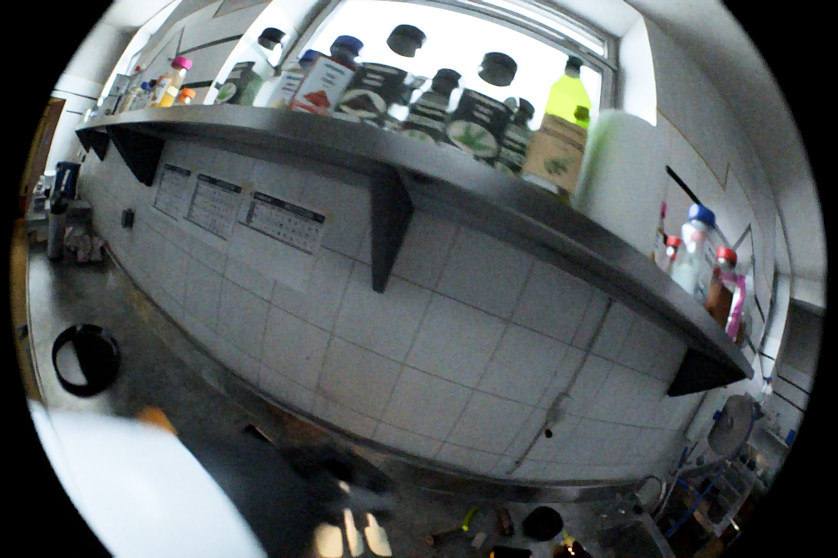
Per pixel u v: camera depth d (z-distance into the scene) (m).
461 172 0.236
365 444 0.638
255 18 0.503
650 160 0.216
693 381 0.491
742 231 0.472
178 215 0.612
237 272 0.623
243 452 0.065
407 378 0.628
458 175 0.237
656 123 0.482
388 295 0.604
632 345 0.581
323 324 0.623
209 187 0.596
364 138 0.237
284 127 0.239
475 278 0.587
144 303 0.634
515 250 0.573
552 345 0.596
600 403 0.609
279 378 0.656
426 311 0.603
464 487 0.627
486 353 0.608
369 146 0.238
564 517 0.550
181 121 0.243
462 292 0.593
